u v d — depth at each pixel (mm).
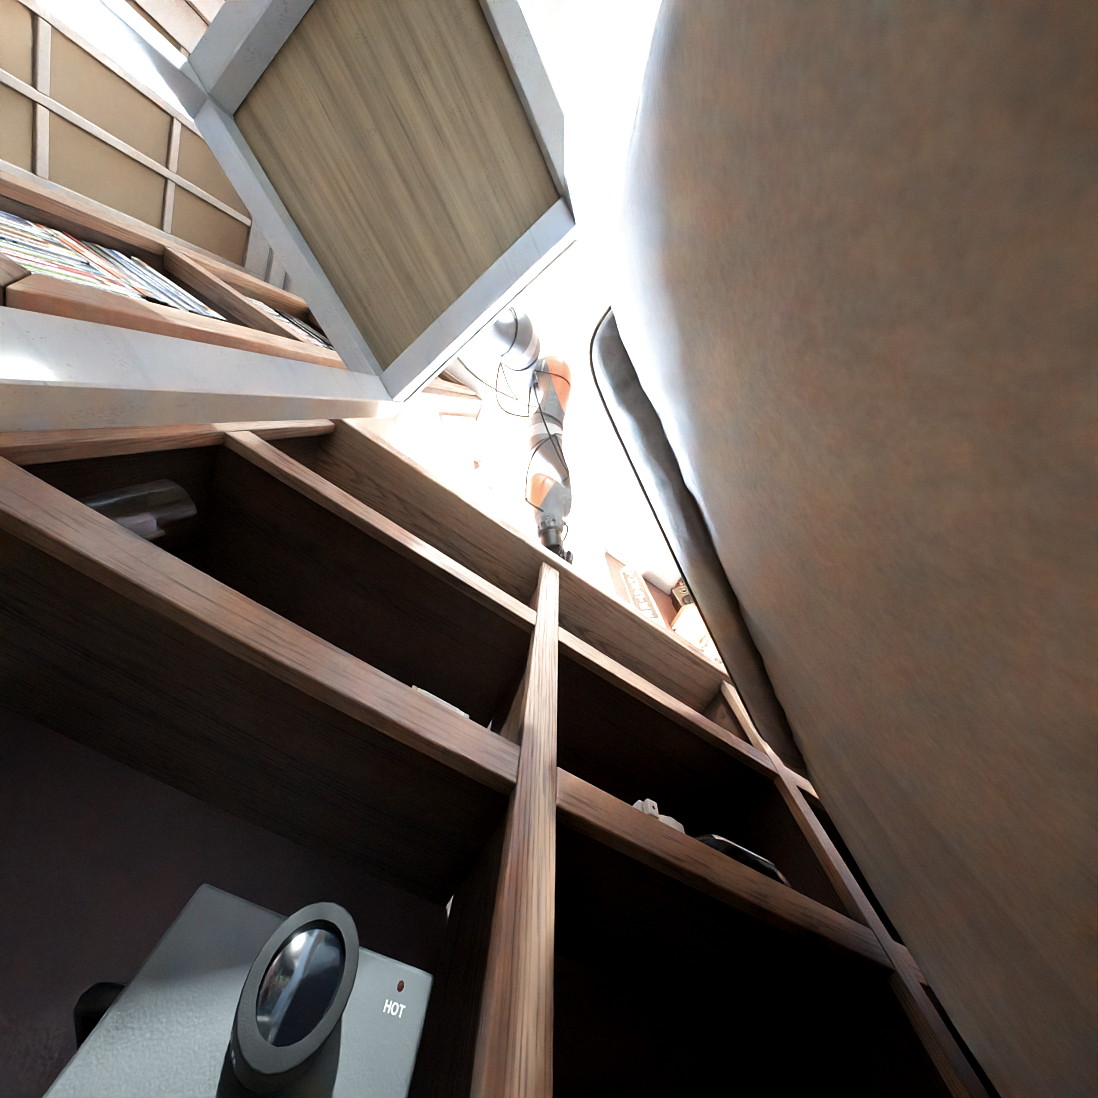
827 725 252
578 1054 360
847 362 87
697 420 213
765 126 77
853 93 59
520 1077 164
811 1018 435
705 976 416
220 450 451
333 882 354
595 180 343
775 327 105
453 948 300
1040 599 71
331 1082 167
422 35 382
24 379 142
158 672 281
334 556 497
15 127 833
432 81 394
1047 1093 184
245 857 331
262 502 473
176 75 345
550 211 404
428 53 387
